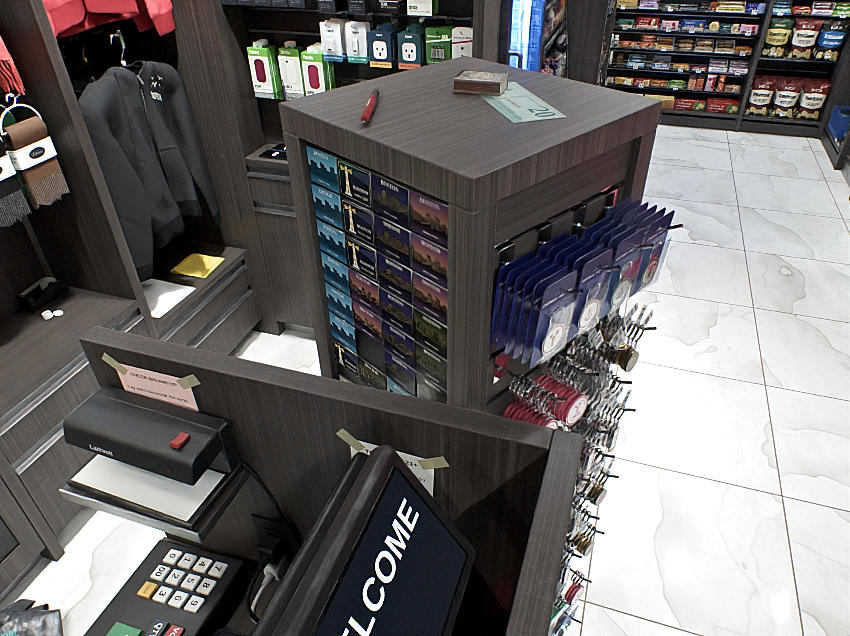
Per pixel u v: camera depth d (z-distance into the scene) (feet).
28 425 5.962
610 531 6.812
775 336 9.598
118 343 2.442
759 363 9.081
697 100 17.246
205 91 7.678
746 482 7.326
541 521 1.741
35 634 5.818
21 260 6.859
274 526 2.786
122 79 6.534
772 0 15.147
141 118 6.841
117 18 6.629
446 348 2.425
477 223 1.976
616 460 7.631
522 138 2.148
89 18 6.383
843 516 6.921
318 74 7.374
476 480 2.164
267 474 2.585
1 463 5.755
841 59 15.525
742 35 16.631
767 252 11.697
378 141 2.150
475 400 2.461
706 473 7.444
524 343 2.221
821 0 15.661
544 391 2.422
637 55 17.417
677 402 8.444
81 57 7.096
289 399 2.248
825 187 14.024
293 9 7.360
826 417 8.169
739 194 13.796
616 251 2.300
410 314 2.516
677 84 17.312
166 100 7.289
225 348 8.893
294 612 1.366
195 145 7.672
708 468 7.506
